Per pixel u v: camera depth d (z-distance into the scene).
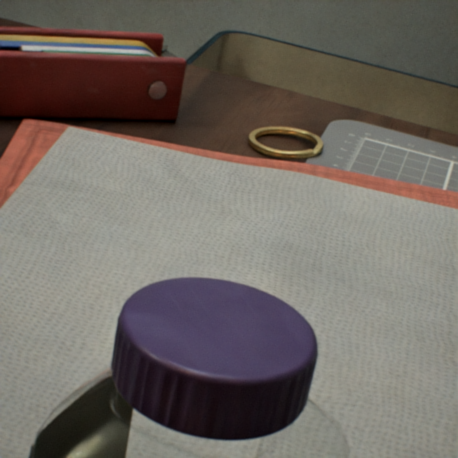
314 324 0.391
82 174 0.466
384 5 1.694
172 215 0.448
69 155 0.480
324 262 0.431
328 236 0.450
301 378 0.192
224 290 0.208
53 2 1.815
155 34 0.552
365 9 1.702
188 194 0.467
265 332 0.198
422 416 0.354
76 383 0.343
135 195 0.458
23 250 0.405
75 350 0.357
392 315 0.405
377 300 0.413
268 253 0.429
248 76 1.694
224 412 0.186
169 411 0.187
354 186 0.496
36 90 0.508
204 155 0.506
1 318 0.366
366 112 0.595
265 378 0.186
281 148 0.534
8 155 0.472
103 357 0.357
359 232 0.458
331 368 0.369
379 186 0.503
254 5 1.740
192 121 0.544
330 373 0.366
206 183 0.479
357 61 1.650
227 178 0.486
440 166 0.542
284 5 1.729
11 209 0.430
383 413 0.352
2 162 0.466
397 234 0.462
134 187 0.464
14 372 0.342
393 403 0.357
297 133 0.545
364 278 0.425
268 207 0.464
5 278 0.387
